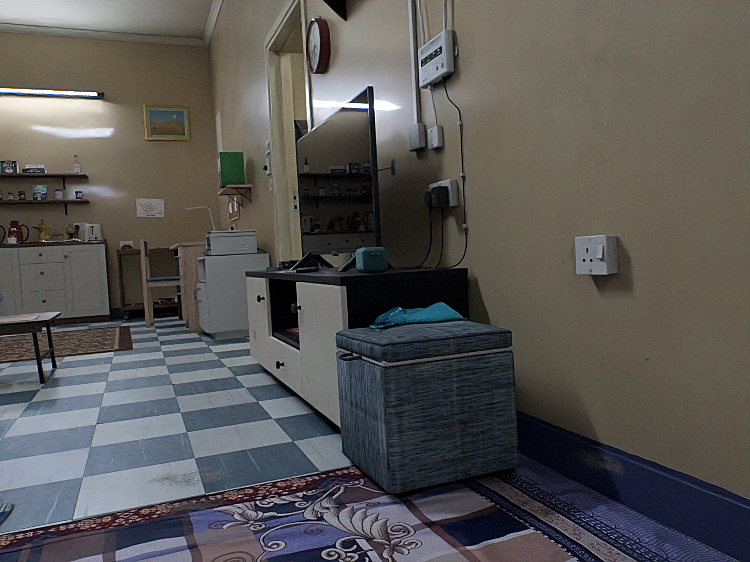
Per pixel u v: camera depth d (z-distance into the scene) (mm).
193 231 7145
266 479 1584
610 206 1313
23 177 6443
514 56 1597
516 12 1577
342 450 1674
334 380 1819
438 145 1982
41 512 1447
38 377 3279
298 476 1594
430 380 1398
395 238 2405
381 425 1382
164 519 1356
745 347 1041
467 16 1799
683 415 1171
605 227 1331
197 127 7137
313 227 2747
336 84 2944
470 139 1830
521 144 1595
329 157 2460
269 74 4256
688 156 1122
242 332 4564
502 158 1680
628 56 1239
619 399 1327
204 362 3478
